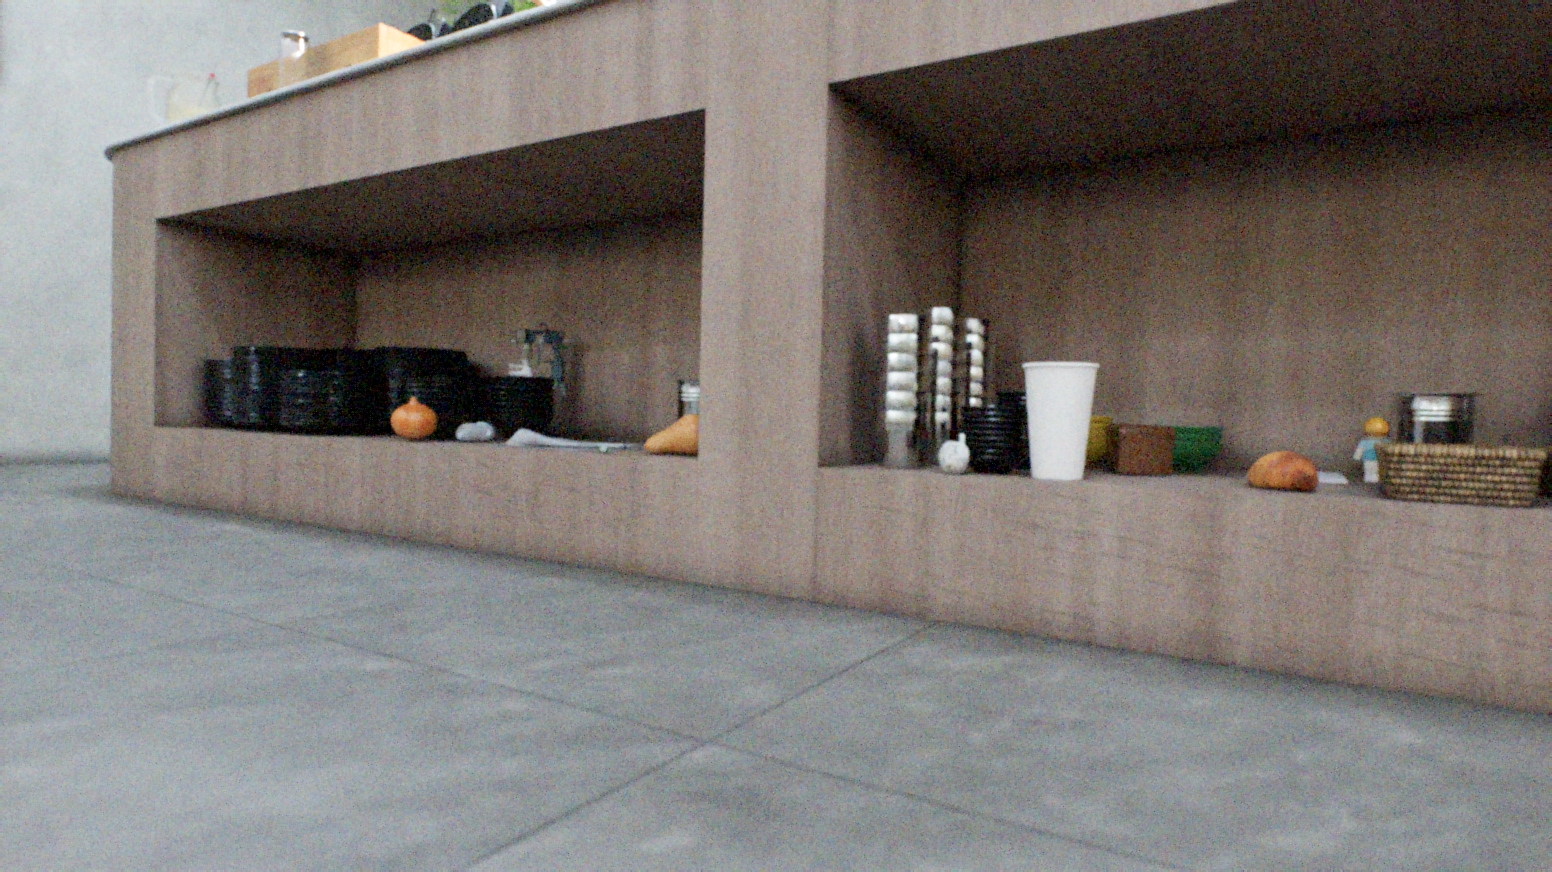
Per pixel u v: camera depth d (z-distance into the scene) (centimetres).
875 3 111.2
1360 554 84.5
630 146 144.4
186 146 203.9
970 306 158.7
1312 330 130.9
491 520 149.6
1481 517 79.7
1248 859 50.1
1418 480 85.0
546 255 215.3
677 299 194.0
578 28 138.2
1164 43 100.3
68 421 326.6
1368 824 54.9
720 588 123.6
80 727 65.7
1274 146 133.3
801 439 117.3
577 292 209.9
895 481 110.1
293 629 95.5
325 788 56.3
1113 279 145.7
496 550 149.0
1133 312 144.1
